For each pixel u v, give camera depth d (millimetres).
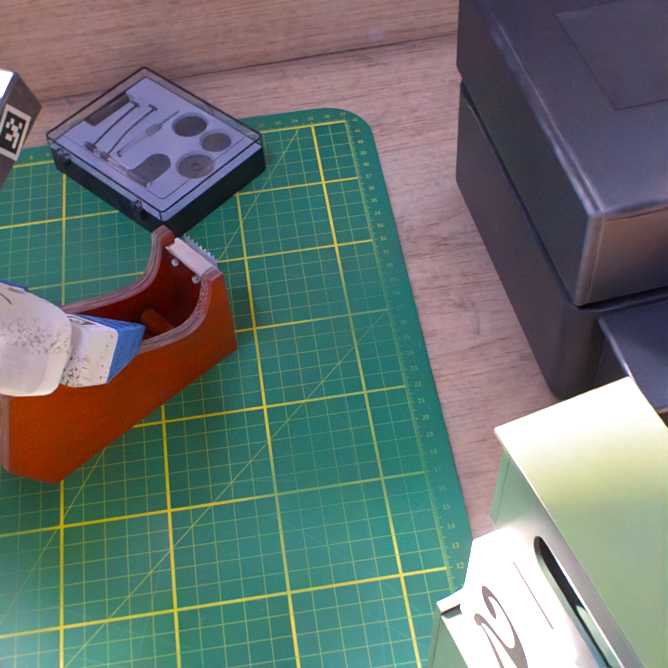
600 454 321
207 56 694
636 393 334
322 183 636
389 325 571
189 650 470
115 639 474
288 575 489
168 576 491
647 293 481
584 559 300
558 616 334
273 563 492
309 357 561
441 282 590
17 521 511
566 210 454
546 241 488
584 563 299
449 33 715
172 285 562
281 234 613
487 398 543
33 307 397
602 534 305
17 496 519
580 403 332
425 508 506
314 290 588
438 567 487
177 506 512
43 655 471
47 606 485
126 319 551
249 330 573
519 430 326
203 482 519
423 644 466
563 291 484
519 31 499
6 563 498
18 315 393
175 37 678
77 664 468
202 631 474
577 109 465
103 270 603
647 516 308
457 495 509
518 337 565
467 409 540
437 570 487
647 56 483
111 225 624
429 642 467
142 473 524
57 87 690
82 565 496
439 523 501
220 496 514
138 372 518
